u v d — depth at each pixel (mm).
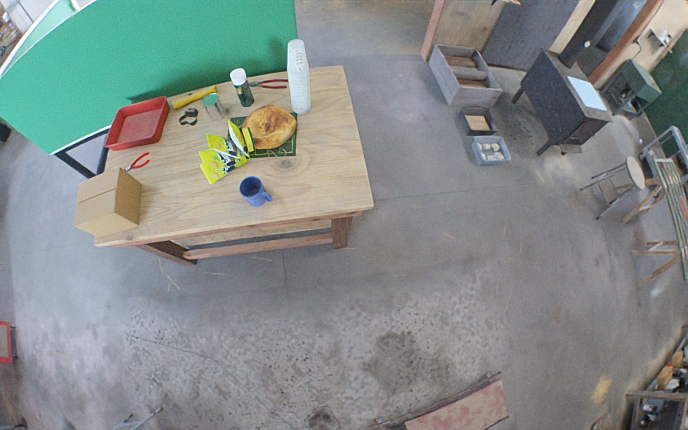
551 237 1809
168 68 1043
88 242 1849
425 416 1387
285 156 1047
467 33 1980
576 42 1258
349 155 1044
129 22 730
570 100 1455
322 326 1668
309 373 1578
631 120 2331
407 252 1801
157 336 1633
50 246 1833
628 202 1903
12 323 1555
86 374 1497
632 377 1323
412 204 1901
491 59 2246
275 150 1053
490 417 1349
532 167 2001
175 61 1018
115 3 616
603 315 1576
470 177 1965
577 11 1379
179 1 736
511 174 1976
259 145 1018
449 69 1999
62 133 1129
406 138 2068
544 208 1885
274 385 1553
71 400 1398
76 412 1367
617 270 1688
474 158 2017
